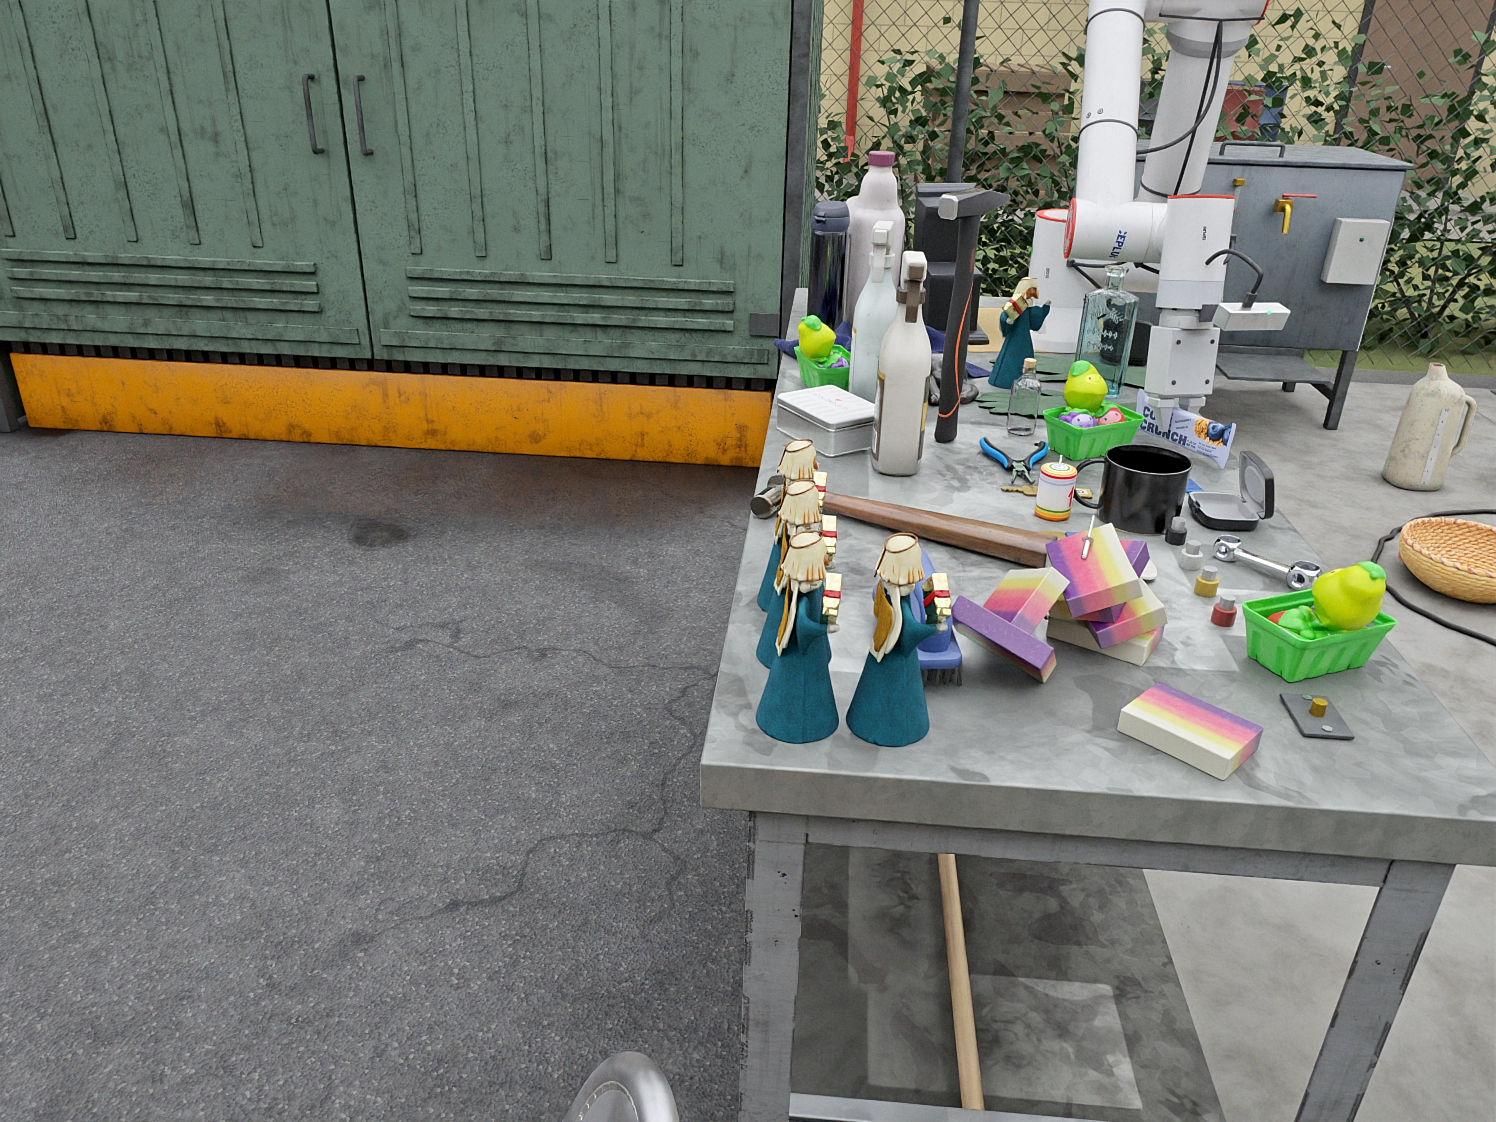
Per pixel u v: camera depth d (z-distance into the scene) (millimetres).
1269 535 1262
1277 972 1820
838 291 1933
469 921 1877
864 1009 1394
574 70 3166
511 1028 1685
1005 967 1460
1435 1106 1603
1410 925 893
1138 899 1578
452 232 3399
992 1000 1411
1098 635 983
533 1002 1730
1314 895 1981
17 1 3203
